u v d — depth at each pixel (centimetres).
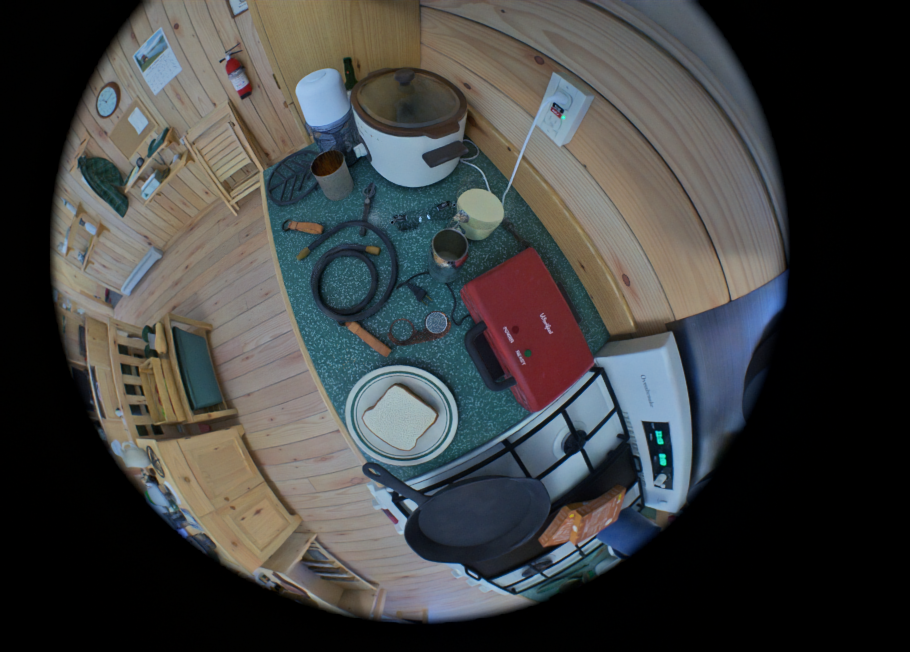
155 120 68.0
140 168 72.3
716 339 12.2
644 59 12.4
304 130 64.0
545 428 34.4
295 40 37.5
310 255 48.7
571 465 29.2
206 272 142.3
